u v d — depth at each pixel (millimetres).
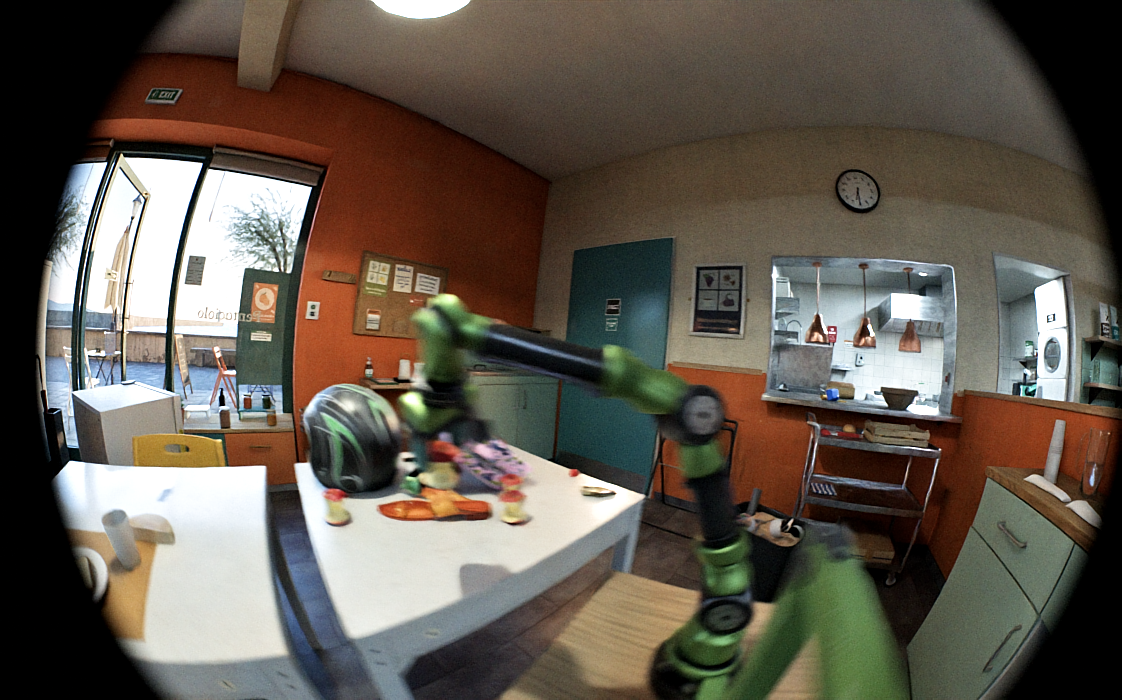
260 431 1351
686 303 2335
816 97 1320
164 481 268
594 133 2353
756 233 1992
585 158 2778
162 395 480
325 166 1726
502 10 1055
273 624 189
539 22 1171
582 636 491
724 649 317
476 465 762
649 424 2434
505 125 2263
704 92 1645
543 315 3265
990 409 726
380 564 414
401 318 2220
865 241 1497
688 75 1513
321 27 774
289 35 682
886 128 1234
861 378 4205
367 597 327
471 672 722
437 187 2299
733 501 379
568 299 3064
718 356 2173
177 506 245
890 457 1365
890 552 972
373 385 1787
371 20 893
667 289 2378
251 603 196
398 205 2064
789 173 1798
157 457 345
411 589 379
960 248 1014
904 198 1261
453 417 392
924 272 1321
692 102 1780
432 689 599
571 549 606
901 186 1260
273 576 309
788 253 1853
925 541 1070
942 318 2684
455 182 2423
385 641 280
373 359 2076
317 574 939
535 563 520
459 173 2435
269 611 205
